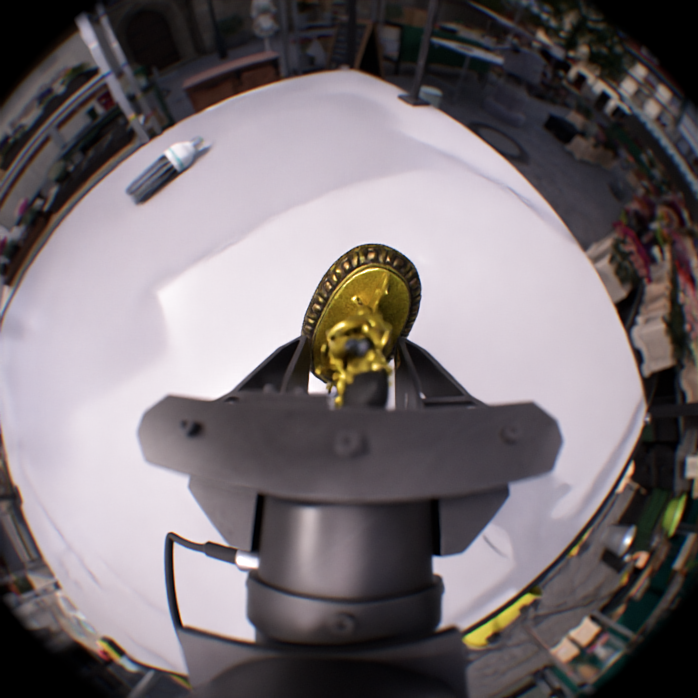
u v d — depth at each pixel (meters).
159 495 0.233
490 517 0.061
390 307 0.117
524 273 0.305
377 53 1.166
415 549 0.051
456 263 0.303
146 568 0.198
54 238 0.334
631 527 0.619
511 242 0.316
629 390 0.269
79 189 0.482
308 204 0.319
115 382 0.262
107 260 0.305
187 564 0.211
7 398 0.227
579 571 0.794
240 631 0.183
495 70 1.943
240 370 0.271
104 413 0.251
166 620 0.168
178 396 0.058
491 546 0.225
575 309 0.297
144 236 0.312
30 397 0.241
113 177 0.366
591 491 0.233
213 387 0.266
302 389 0.064
